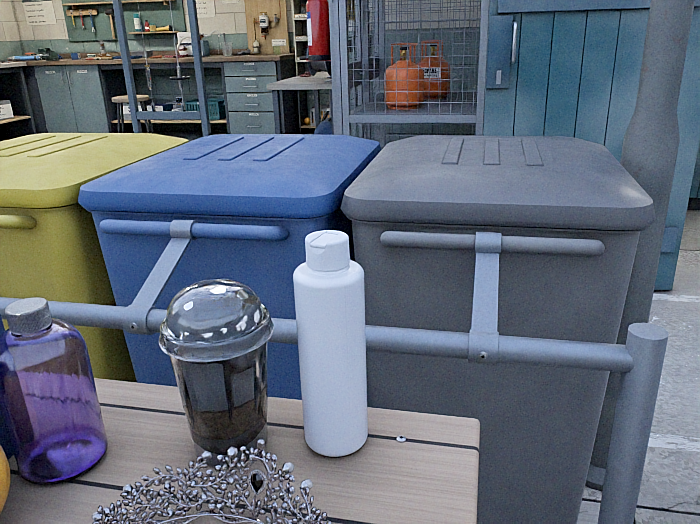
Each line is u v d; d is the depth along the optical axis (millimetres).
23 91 6862
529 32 2331
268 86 4129
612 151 2461
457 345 746
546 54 2354
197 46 4395
